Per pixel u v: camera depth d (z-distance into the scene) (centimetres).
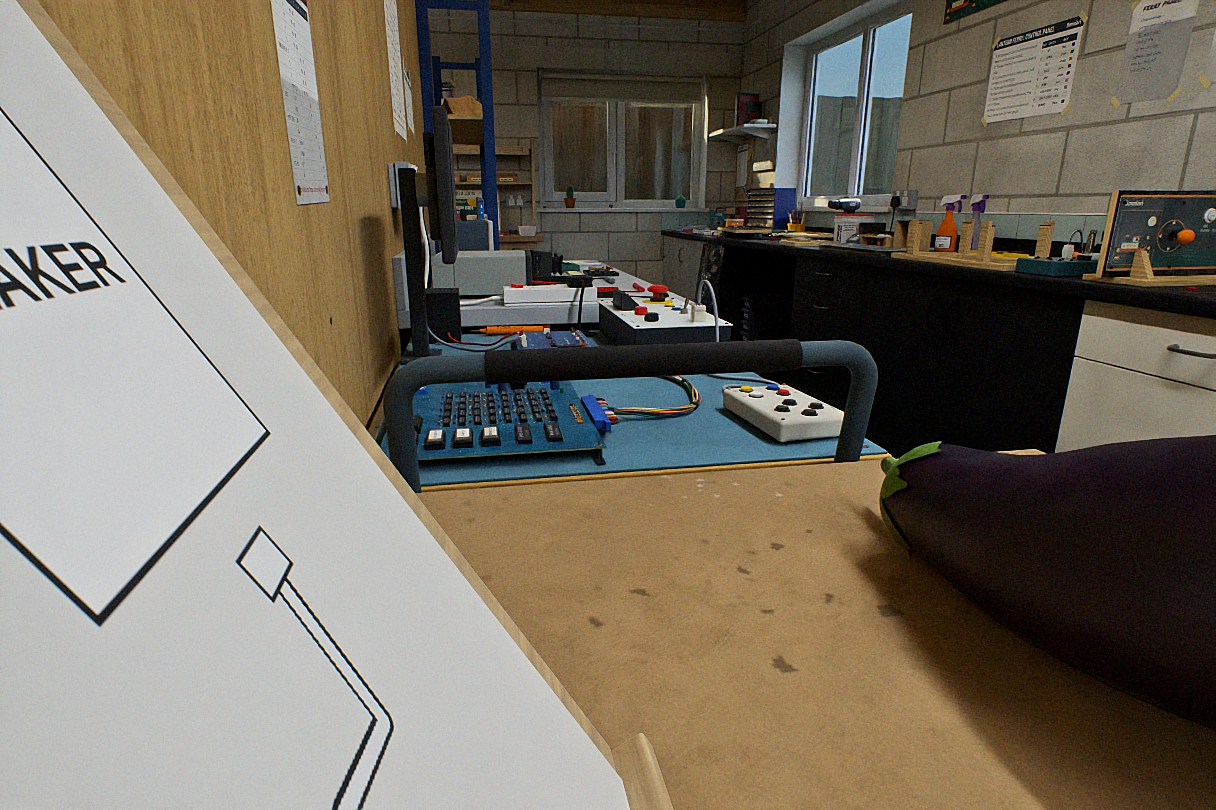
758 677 28.9
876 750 25.0
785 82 453.5
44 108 12.3
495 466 63.4
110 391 9.5
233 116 45.4
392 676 12.2
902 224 281.6
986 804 22.8
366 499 15.7
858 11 369.9
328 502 13.8
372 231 105.6
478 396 80.2
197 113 39.4
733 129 476.6
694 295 473.3
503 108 494.9
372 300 101.8
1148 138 211.1
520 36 483.9
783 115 459.4
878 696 27.8
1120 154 220.4
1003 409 198.2
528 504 45.8
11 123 11.0
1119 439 162.6
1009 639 31.4
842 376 285.5
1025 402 190.1
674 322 106.2
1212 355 138.7
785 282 427.8
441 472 62.0
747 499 46.5
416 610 14.8
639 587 35.8
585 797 17.9
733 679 28.8
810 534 41.5
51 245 10.1
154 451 9.6
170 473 9.6
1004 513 28.5
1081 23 231.5
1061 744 25.3
